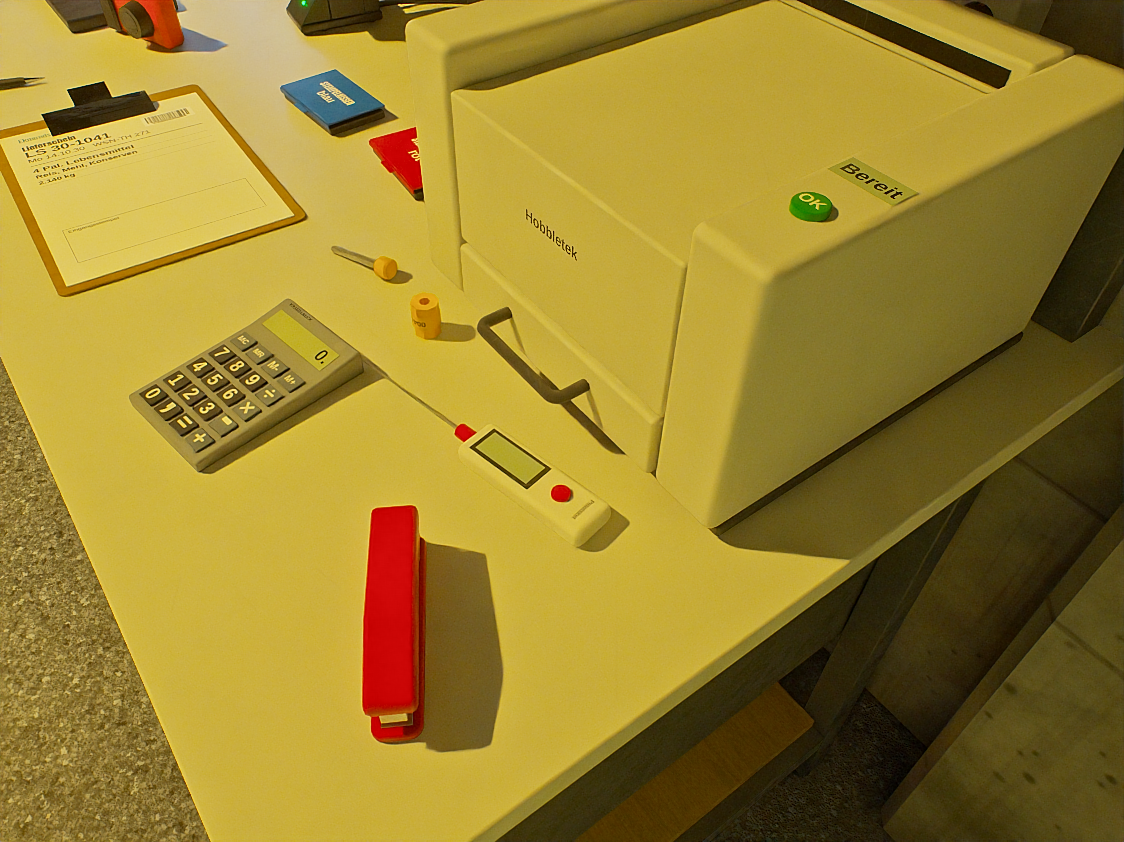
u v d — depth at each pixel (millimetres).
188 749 494
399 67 1083
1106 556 798
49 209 852
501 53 626
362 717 508
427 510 612
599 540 596
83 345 725
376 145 923
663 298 511
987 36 619
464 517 608
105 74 1056
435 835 464
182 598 561
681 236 501
